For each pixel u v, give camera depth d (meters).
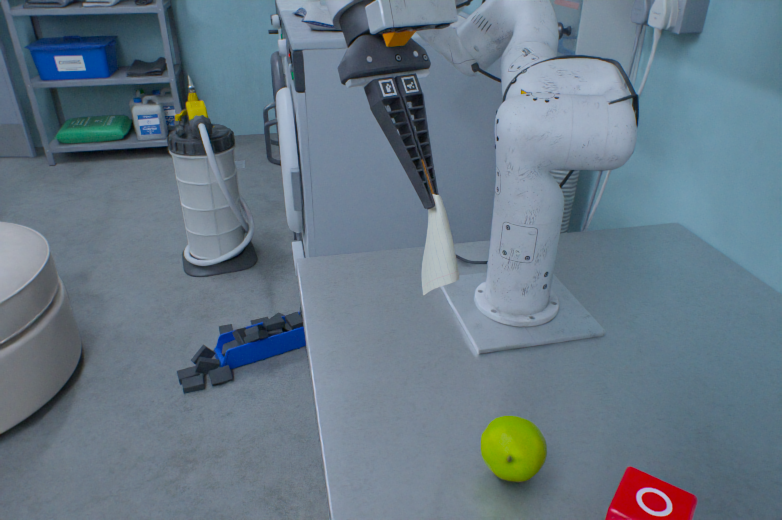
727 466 0.636
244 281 2.642
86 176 3.749
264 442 1.817
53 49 3.610
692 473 0.627
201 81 4.260
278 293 2.556
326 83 1.471
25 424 1.882
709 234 1.098
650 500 0.522
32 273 1.826
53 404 1.961
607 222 1.436
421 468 0.633
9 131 3.942
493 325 0.846
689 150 1.129
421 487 0.611
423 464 0.638
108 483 1.683
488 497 0.601
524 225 0.783
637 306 0.904
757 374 0.767
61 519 1.580
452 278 0.608
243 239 2.795
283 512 1.600
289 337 2.160
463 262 1.022
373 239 1.711
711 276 0.982
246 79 4.314
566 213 1.486
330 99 1.492
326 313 0.886
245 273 2.703
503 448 0.586
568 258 1.034
